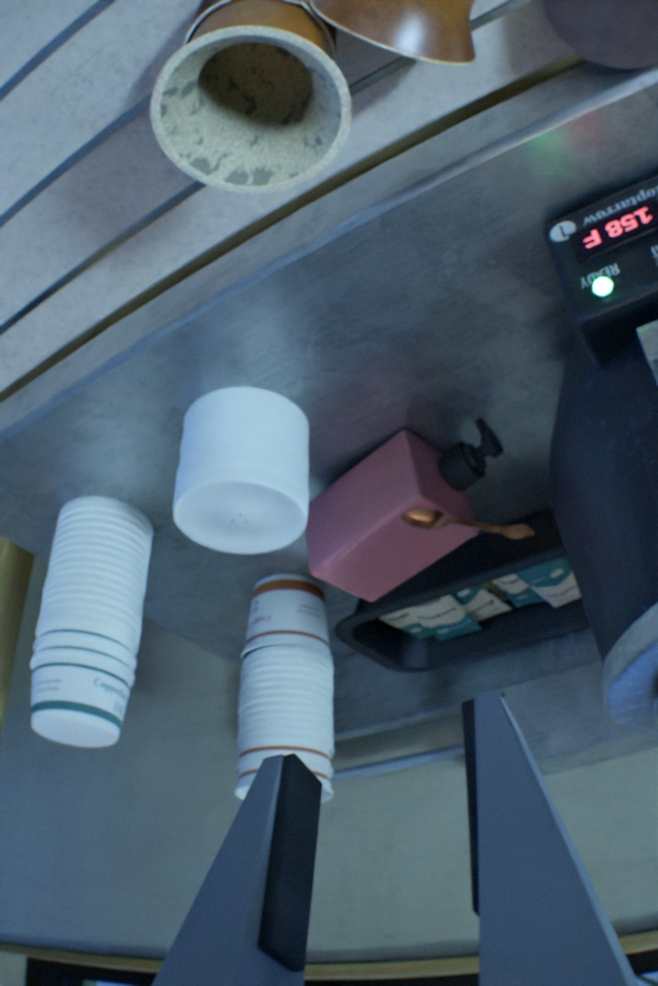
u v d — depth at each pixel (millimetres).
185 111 376
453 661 898
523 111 454
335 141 379
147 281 611
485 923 70
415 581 805
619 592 416
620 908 700
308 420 657
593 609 458
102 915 1080
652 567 388
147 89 474
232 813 1050
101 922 1074
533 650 876
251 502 597
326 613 934
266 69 447
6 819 1329
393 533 642
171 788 1138
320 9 372
